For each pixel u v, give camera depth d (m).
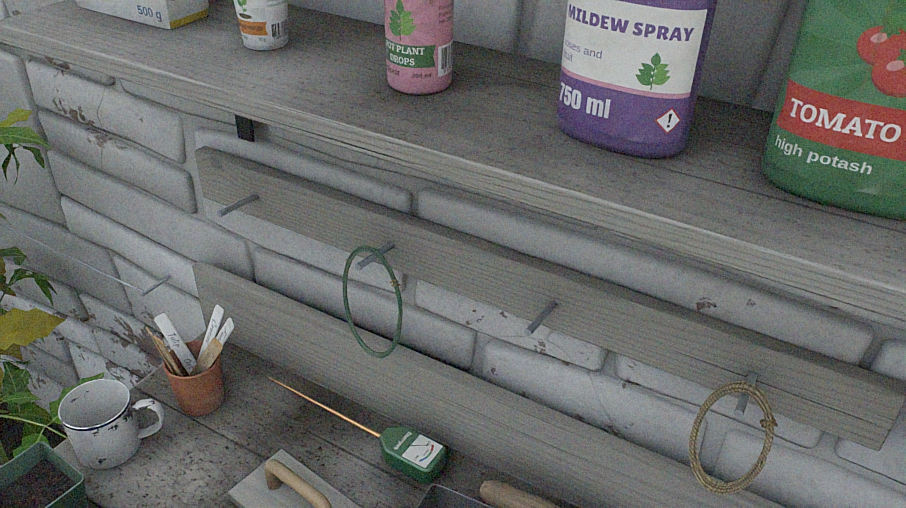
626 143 0.517
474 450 0.953
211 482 0.920
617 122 0.511
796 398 0.685
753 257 0.441
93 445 0.901
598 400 0.850
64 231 1.310
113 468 0.934
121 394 0.957
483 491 0.889
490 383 0.898
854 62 0.423
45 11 0.755
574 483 0.886
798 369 0.669
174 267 1.169
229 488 0.913
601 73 0.500
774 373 0.684
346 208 0.866
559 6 0.639
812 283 0.430
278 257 1.031
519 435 0.893
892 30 0.405
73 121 1.131
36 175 1.255
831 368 0.656
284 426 0.994
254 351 1.105
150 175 1.077
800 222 0.459
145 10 0.716
